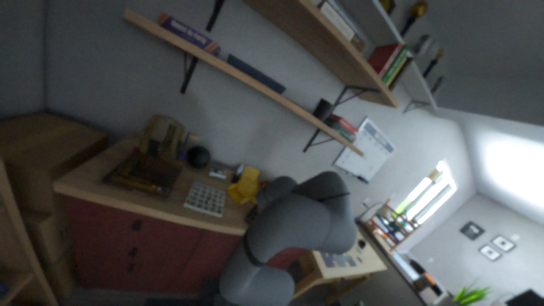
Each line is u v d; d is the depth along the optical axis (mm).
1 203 247
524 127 591
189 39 407
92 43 470
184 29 390
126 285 639
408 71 727
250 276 209
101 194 364
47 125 435
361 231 1436
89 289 633
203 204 546
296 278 1392
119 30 476
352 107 877
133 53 524
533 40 473
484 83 752
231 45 600
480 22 552
